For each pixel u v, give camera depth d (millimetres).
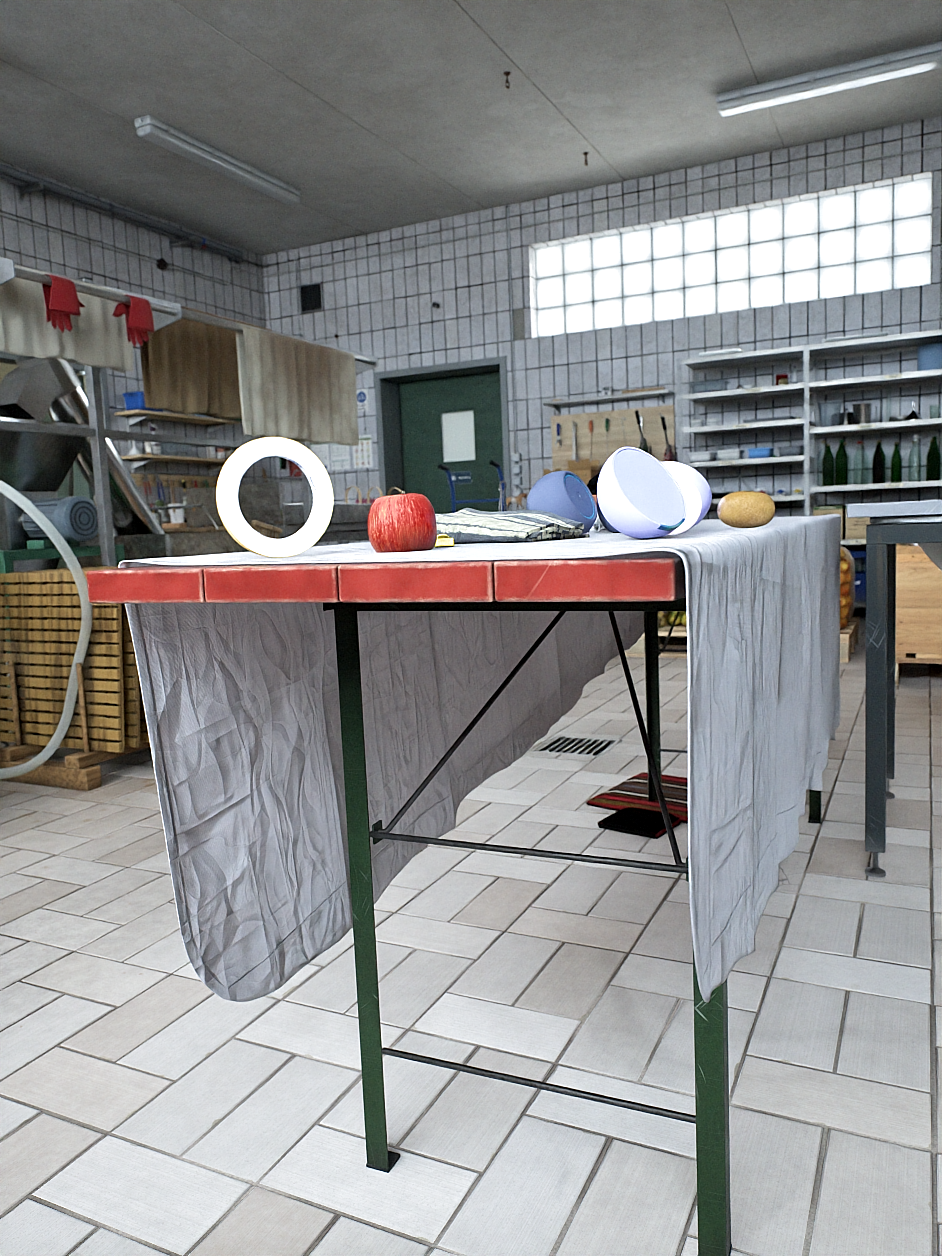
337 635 1086
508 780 2851
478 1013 1511
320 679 1124
